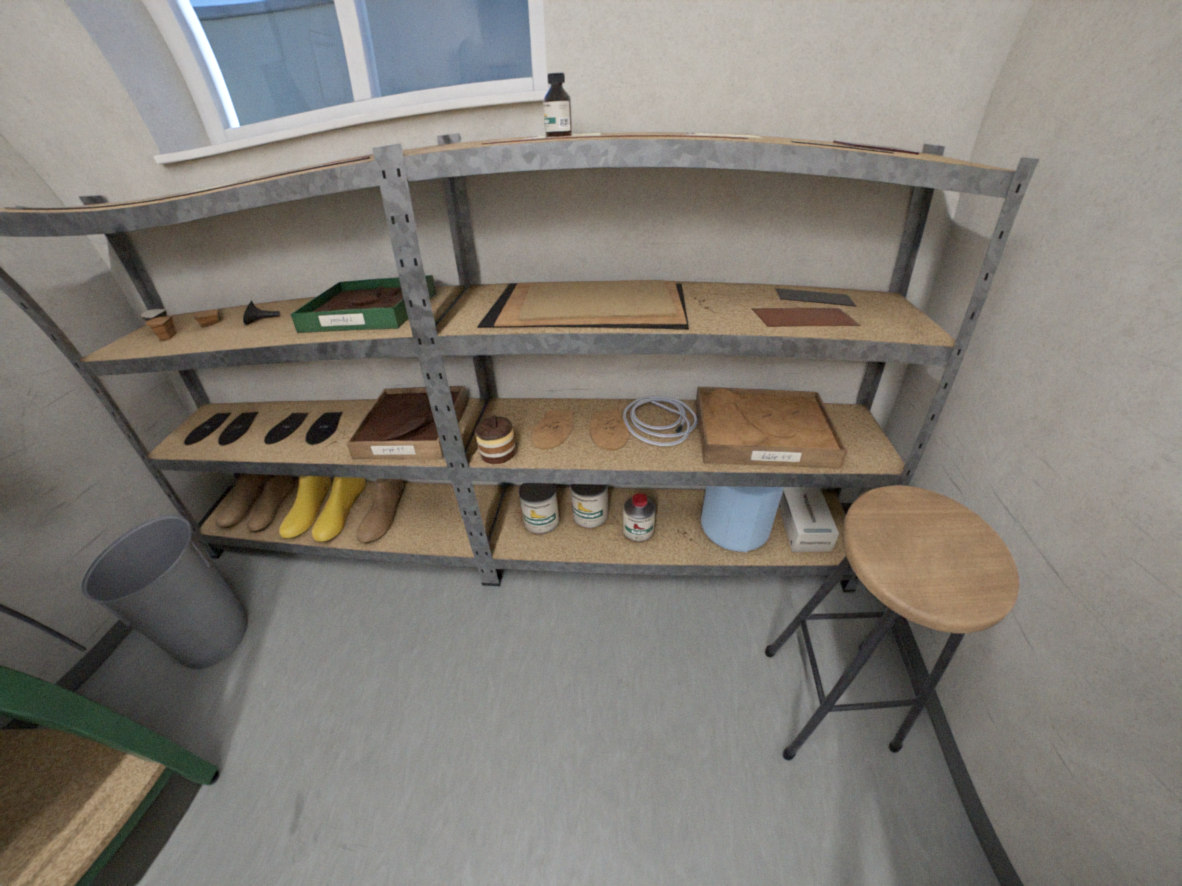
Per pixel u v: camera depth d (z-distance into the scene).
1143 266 0.525
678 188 0.946
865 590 1.265
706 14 0.733
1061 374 0.654
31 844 0.668
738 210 0.964
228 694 1.036
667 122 0.865
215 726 0.968
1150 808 0.518
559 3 0.735
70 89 0.838
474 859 0.792
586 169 0.934
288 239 1.040
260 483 1.476
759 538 1.232
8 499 0.903
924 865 0.736
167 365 0.931
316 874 0.751
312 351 0.897
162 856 0.766
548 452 1.097
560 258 1.058
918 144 0.831
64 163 0.925
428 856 0.792
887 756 0.906
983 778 0.766
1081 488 0.616
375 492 1.365
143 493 1.227
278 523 1.371
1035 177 0.677
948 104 0.776
